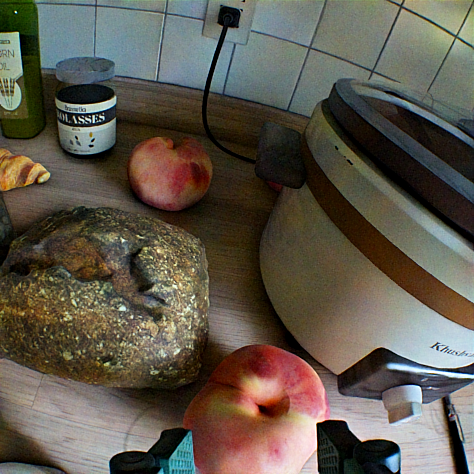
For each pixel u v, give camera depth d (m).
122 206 0.330
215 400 0.145
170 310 0.180
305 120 0.457
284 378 0.151
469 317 0.128
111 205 0.328
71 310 0.153
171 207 0.314
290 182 0.192
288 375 0.153
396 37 0.353
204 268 0.236
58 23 0.362
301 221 0.201
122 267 0.180
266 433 0.130
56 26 0.366
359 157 0.151
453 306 0.129
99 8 0.351
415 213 0.127
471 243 0.120
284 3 0.342
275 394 0.150
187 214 0.345
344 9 0.337
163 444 0.098
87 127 0.332
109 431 0.174
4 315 0.152
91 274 0.170
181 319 0.183
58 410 0.174
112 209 0.221
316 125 0.188
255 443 0.125
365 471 0.065
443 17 0.316
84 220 0.191
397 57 0.374
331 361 0.208
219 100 0.442
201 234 0.327
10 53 0.288
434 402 0.233
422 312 0.143
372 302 0.162
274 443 0.126
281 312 0.236
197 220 0.341
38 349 0.149
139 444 0.173
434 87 0.396
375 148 0.142
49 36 0.376
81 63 0.303
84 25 0.368
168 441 0.101
